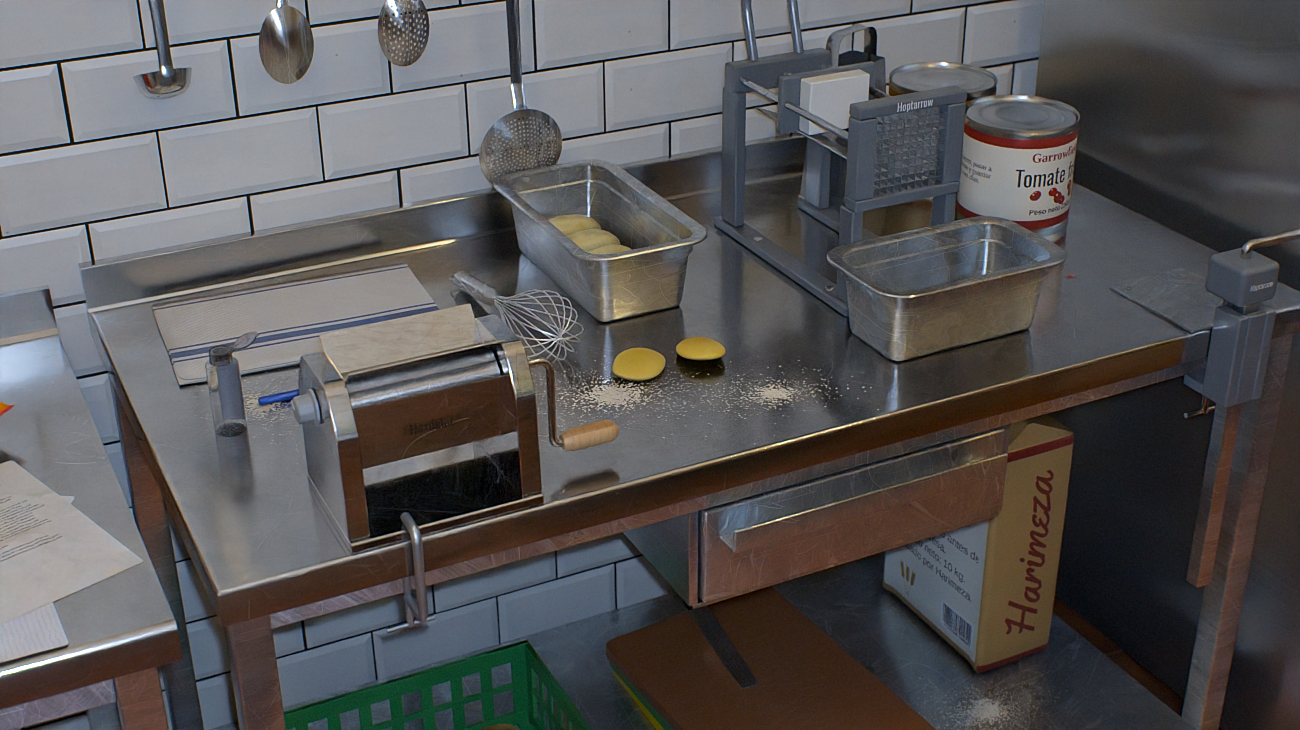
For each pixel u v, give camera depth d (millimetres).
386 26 2041
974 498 1965
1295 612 2269
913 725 2284
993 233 2030
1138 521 2534
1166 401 2419
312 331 1988
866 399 1829
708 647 2449
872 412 1802
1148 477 2491
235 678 1597
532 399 1595
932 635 2567
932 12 2477
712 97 2361
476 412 1600
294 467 1712
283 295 2081
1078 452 2634
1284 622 2293
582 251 1956
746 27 2171
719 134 2393
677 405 1821
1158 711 2395
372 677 2514
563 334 1985
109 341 1983
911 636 2565
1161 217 2346
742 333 1981
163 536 2185
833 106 2077
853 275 1885
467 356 1576
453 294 2092
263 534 1599
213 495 1664
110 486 1721
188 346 1956
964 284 1860
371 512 1610
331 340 1592
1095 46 2394
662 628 2492
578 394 1847
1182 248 2195
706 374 1887
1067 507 2690
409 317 1624
